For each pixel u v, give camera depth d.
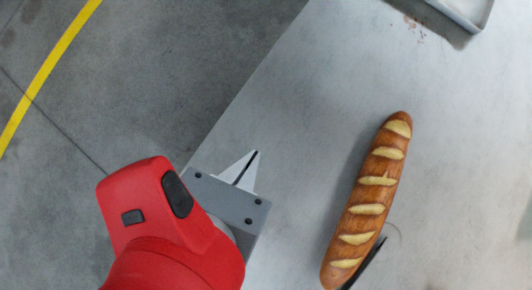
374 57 0.657
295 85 0.665
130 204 0.235
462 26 0.641
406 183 0.625
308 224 0.634
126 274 0.205
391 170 0.584
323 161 0.644
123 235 0.243
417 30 0.656
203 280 0.214
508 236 0.590
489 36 0.640
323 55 0.667
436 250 0.604
